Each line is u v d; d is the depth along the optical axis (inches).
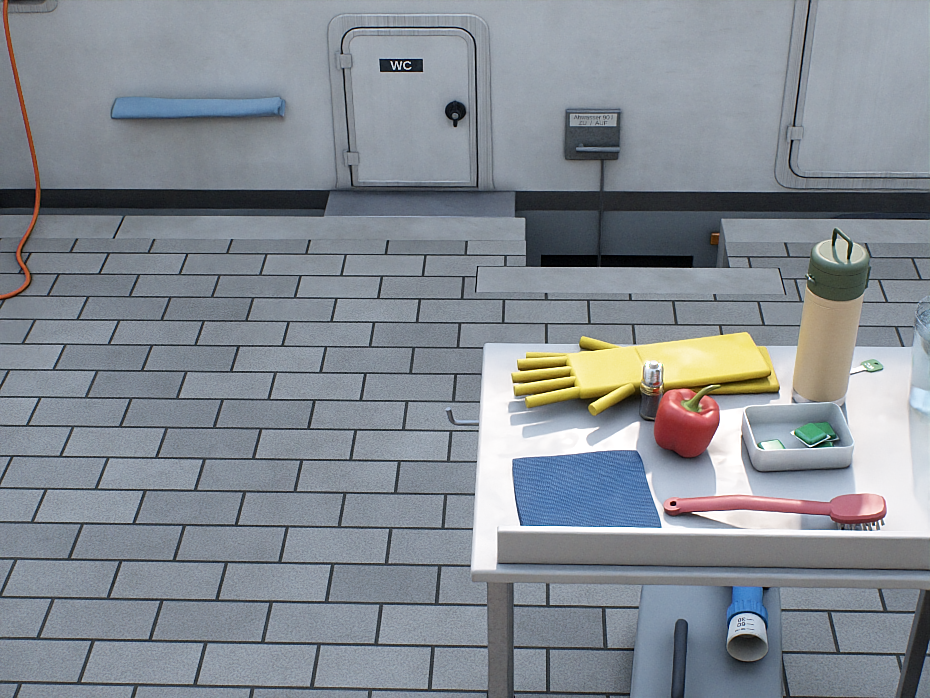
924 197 147.09
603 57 139.46
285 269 136.67
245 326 128.79
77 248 140.57
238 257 138.63
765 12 136.09
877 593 99.99
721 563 62.18
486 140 145.03
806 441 67.75
